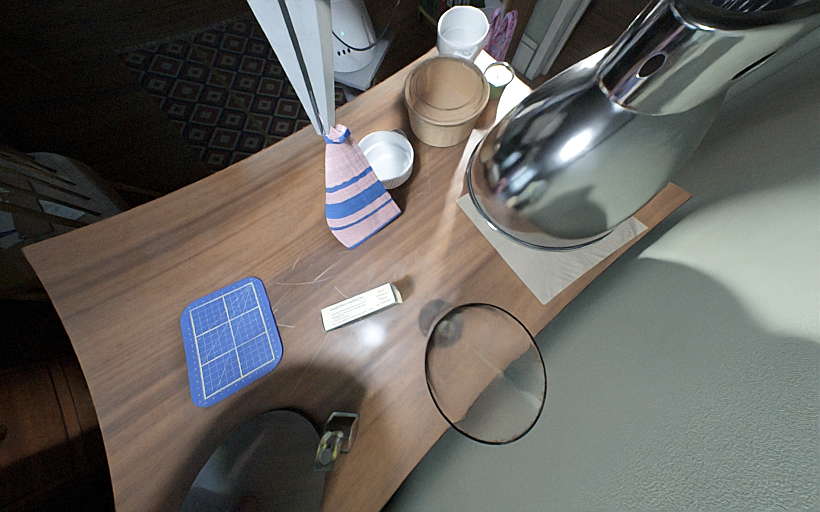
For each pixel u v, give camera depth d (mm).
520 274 357
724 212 345
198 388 312
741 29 178
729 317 210
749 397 163
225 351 324
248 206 400
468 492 230
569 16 1305
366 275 359
